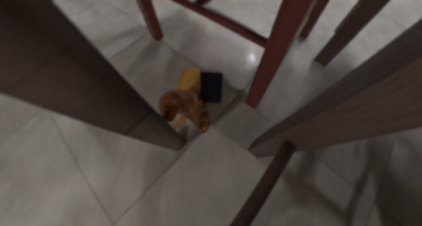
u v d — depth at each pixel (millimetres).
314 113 108
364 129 82
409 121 60
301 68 468
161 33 513
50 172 333
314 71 463
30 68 59
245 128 384
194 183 329
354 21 326
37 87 65
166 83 445
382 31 561
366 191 312
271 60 238
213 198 316
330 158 348
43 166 339
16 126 386
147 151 360
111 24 577
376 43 527
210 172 339
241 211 140
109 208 304
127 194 317
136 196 316
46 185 320
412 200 298
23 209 294
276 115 399
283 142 171
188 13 595
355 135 90
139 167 343
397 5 660
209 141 370
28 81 61
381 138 366
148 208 306
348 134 94
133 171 339
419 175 321
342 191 315
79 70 77
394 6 654
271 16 585
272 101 417
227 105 413
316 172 335
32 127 385
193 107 331
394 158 342
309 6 145
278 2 632
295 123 138
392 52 60
